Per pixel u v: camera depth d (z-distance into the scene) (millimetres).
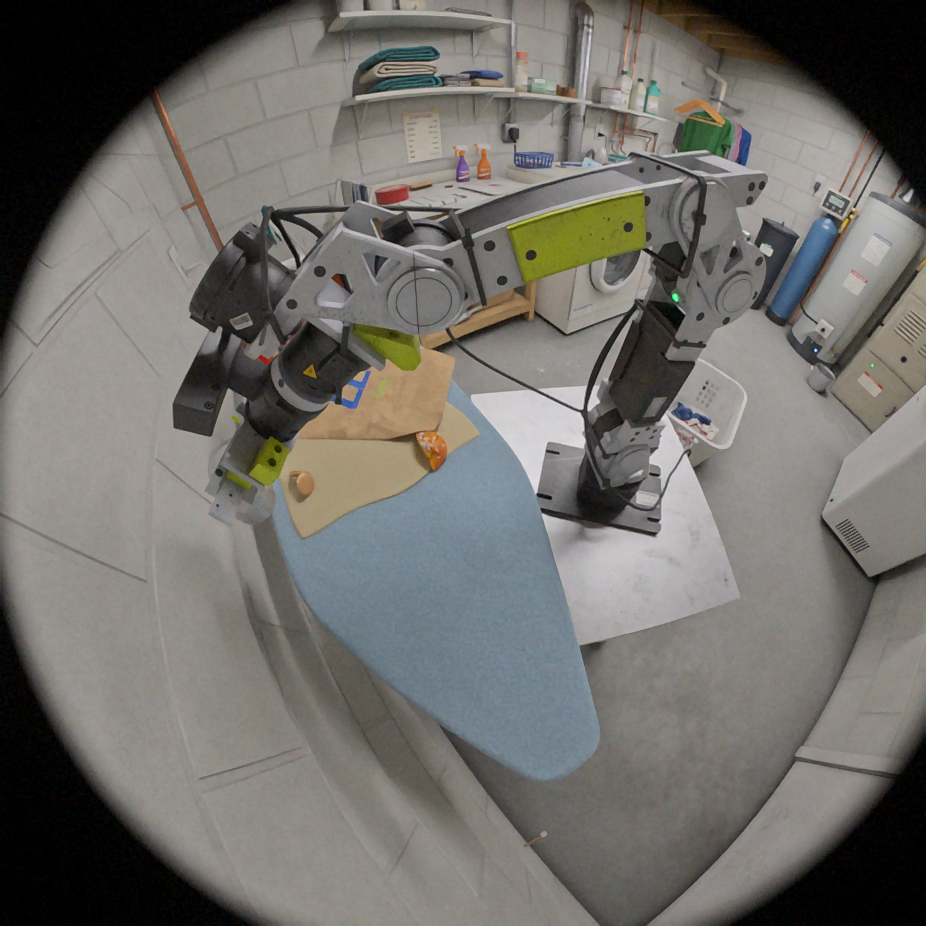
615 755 877
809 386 1891
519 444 580
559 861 671
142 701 150
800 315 2030
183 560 308
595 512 500
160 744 140
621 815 750
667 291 240
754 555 1242
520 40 963
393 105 1047
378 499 442
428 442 458
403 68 796
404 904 209
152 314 413
